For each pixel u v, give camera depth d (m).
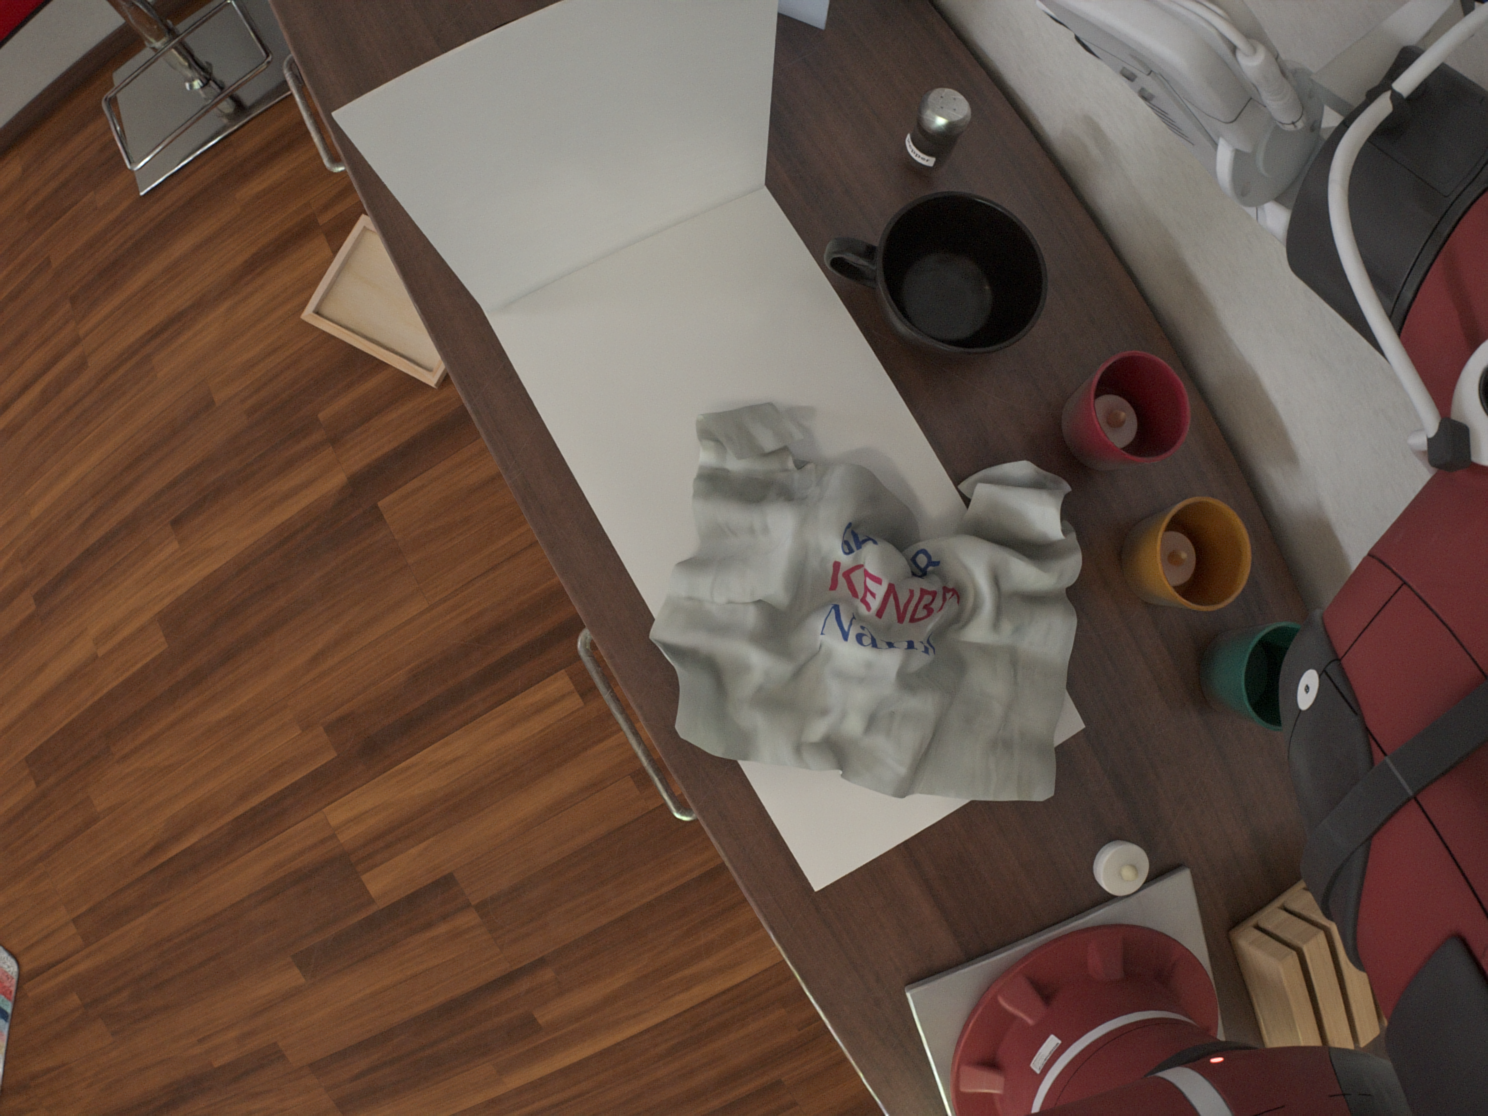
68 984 1.516
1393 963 0.178
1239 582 0.645
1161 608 0.644
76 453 1.554
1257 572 0.645
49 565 1.546
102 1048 1.512
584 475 0.646
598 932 1.526
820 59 0.658
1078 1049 0.532
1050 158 0.678
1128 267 0.669
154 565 1.546
